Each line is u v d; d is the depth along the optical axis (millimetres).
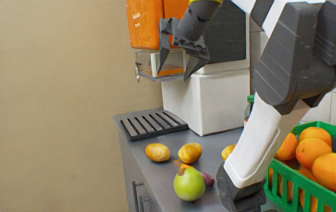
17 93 1266
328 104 806
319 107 839
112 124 1470
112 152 1502
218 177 516
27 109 1295
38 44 1257
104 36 1361
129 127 1130
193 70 587
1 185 1320
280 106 327
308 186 492
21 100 1278
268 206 596
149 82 1501
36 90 1294
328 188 505
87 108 1402
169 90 1310
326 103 812
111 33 1371
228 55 937
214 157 853
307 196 504
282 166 553
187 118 1136
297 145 609
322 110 830
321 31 312
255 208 487
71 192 1460
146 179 758
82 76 1360
